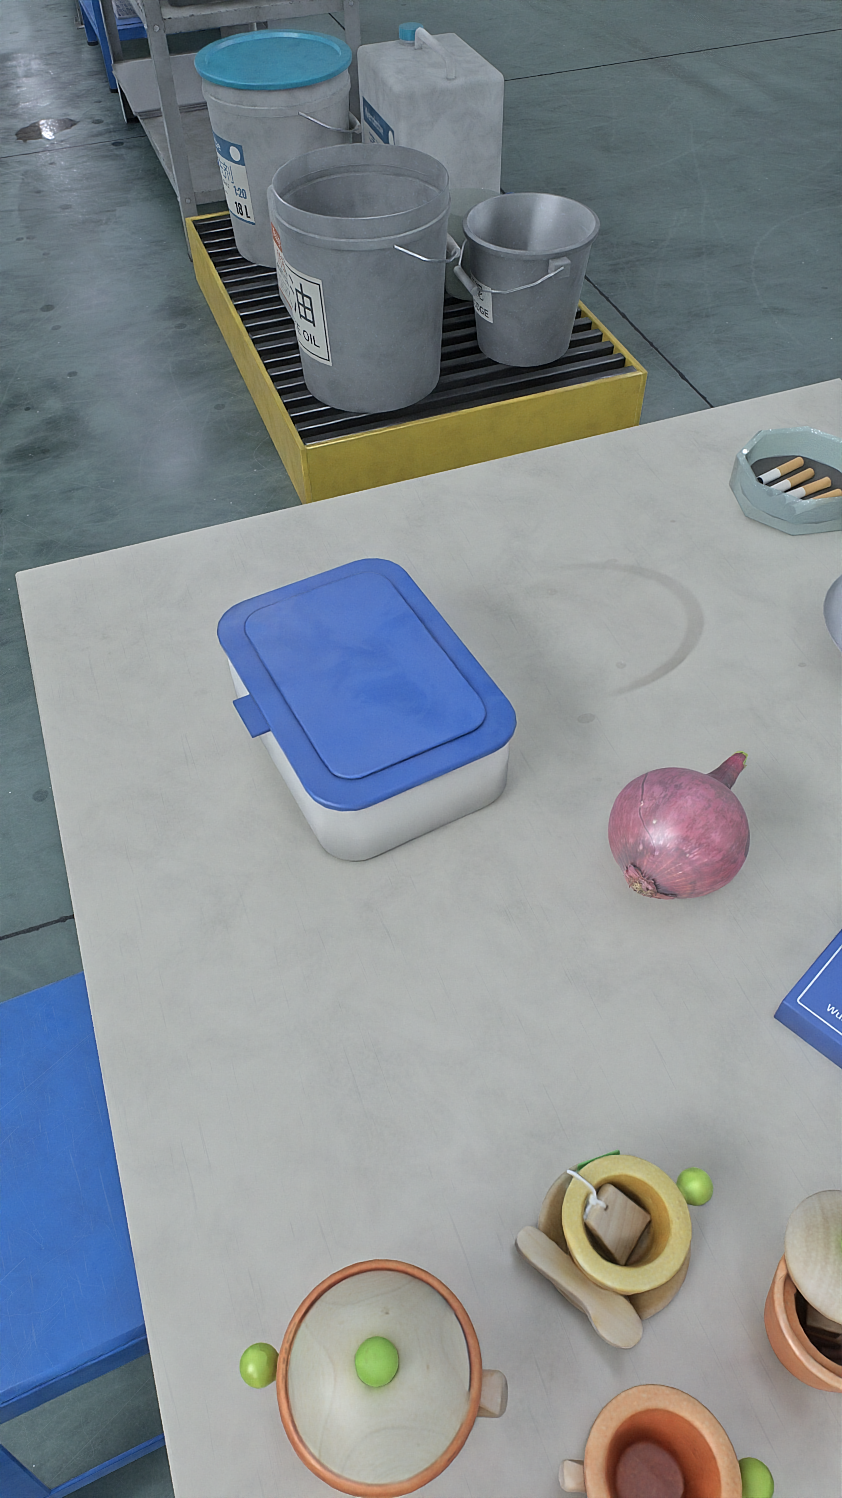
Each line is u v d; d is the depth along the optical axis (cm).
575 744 64.0
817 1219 41.1
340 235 166.5
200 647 69.8
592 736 64.4
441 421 192.0
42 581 74.2
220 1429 41.6
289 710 57.9
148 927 56.2
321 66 206.7
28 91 340.1
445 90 210.6
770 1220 46.3
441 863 58.6
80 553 191.5
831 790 61.4
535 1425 41.6
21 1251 73.8
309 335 185.2
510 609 71.7
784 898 56.8
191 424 217.5
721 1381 42.4
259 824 60.5
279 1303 44.5
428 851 59.1
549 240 201.9
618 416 206.0
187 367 231.6
